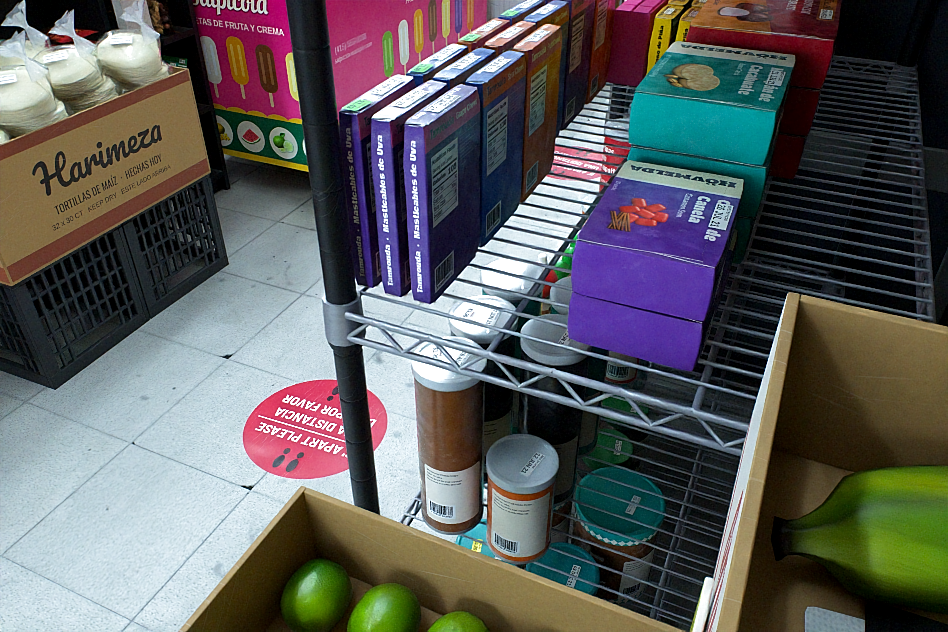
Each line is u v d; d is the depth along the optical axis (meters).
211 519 1.396
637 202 0.561
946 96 1.196
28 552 1.336
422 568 0.520
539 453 0.806
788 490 0.324
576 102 0.926
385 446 1.549
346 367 0.644
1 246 1.483
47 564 1.315
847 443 0.326
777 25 0.754
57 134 1.535
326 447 1.546
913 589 0.255
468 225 0.631
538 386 0.806
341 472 1.491
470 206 0.625
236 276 2.078
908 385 0.300
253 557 0.492
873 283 1.403
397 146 0.542
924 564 0.257
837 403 0.317
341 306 0.604
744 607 0.278
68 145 1.564
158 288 1.911
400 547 0.517
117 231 1.747
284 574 0.536
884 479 0.283
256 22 2.167
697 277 0.493
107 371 1.744
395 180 0.551
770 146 0.599
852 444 0.325
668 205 0.557
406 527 0.506
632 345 0.544
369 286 0.624
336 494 1.445
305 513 0.543
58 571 1.304
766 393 0.255
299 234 2.271
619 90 1.311
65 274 1.644
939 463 0.312
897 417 0.309
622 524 1.058
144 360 1.777
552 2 0.806
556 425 0.832
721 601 0.192
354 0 2.193
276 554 0.519
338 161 0.542
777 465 0.336
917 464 0.317
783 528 0.276
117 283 1.795
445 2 2.705
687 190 0.578
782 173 0.795
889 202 0.756
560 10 0.792
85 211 1.642
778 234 1.429
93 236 1.677
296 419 1.613
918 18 1.076
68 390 1.690
